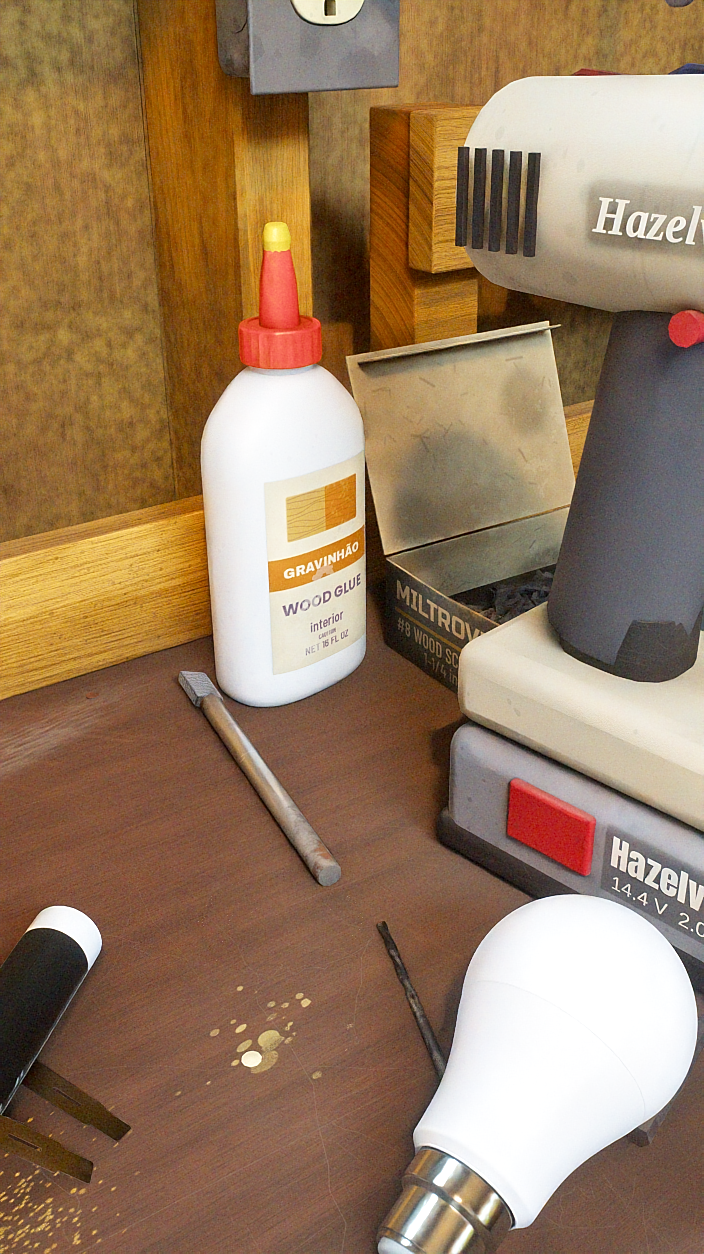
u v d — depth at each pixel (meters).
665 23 0.727
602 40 0.705
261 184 0.518
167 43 0.530
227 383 0.570
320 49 0.465
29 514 0.608
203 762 0.470
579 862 0.369
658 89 0.298
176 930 0.384
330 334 0.672
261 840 0.425
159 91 0.548
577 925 0.296
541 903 0.310
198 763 0.469
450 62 0.651
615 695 0.355
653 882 0.353
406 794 0.449
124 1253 0.284
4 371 0.573
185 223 0.561
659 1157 0.306
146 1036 0.345
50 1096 0.322
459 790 0.403
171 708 0.506
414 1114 0.319
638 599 0.350
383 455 0.531
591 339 0.791
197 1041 0.343
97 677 0.531
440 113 0.488
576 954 0.290
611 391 0.333
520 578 0.580
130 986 0.362
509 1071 0.281
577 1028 0.281
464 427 0.552
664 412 0.321
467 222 0.335
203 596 0.553
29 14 0.521
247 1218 0.292
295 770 0.464
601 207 0.300
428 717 0.498
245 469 0.453
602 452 0.341
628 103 0.300
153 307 0.605
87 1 0.533
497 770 0.387
